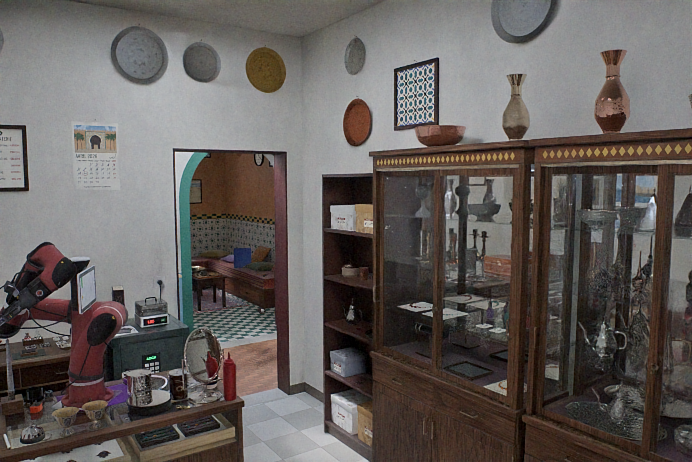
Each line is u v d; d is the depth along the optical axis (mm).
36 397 2211
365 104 3721
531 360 2248
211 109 4031
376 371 3152
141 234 3806
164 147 3852
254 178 9342
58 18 3391
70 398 2186
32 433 1856
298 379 4656
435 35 3152
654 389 1831
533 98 2625
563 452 2135
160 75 3775
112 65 3605
